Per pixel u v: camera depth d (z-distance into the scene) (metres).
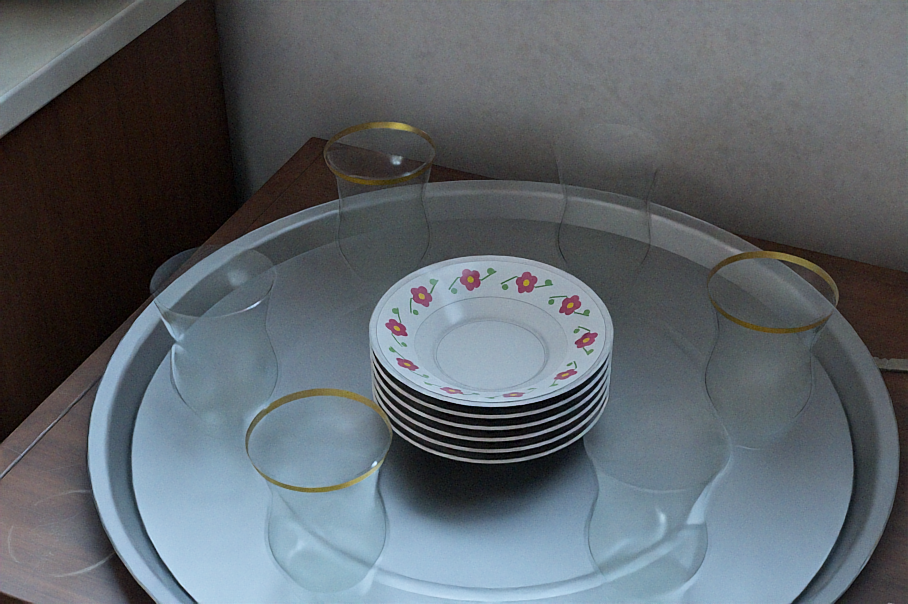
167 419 0.685
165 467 0.659
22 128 0.735
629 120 0.824
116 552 0.599
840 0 0.733
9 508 0.645
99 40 0.760
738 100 0.788
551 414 0.626
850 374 0.694
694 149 0.817
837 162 0.785
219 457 0.664
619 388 0.700
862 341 0.704
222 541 0.622
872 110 0.759
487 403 0.609
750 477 0.650
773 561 0.610
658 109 0.812
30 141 0.743
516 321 0.680
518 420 0.624
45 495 0.651
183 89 0.865
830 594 0.578
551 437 0.633
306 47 0.890
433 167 0.870
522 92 0.843
